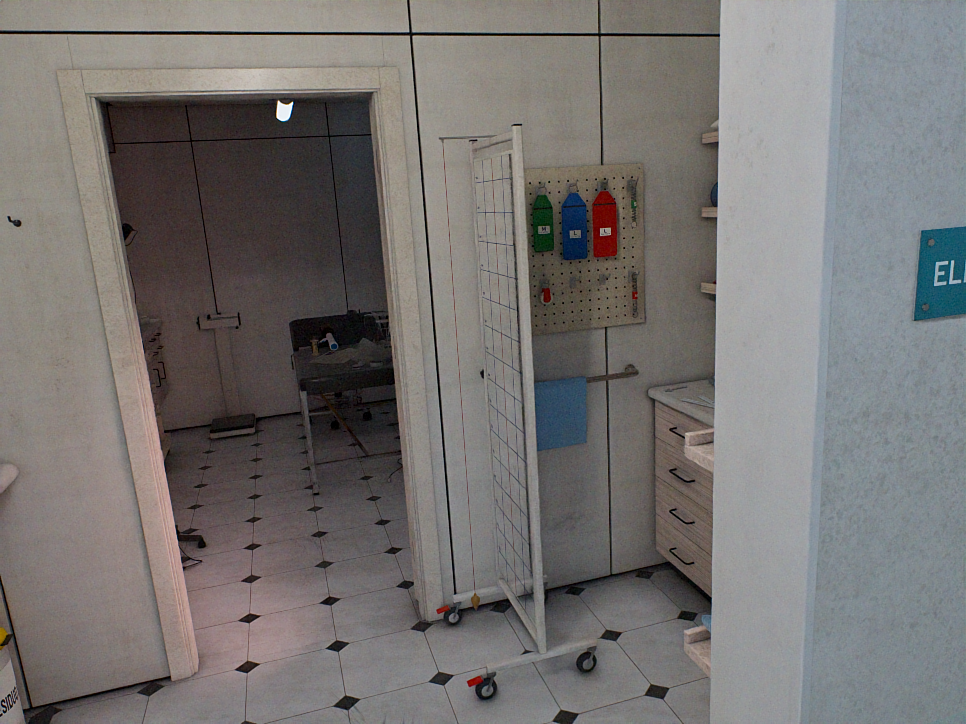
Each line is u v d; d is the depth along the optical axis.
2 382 2.193
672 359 2.897
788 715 0.649
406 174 2.416
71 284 2.194
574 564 2.960
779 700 0.659
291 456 4.793
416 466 2.646
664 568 3.082
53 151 2.108
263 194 5.373
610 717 2.229
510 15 2.422
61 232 2.157
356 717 2.300
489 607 2.872
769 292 0.601
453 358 2.615
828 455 0.591
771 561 0.644
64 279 2.185
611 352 2.806
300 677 2.515
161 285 5.292
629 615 2.758
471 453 2.715
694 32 2.633
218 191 5.276
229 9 2.168
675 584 2.953
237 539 3.617
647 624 2.693
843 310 0.565
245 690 2.465
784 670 0.646
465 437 2.694
